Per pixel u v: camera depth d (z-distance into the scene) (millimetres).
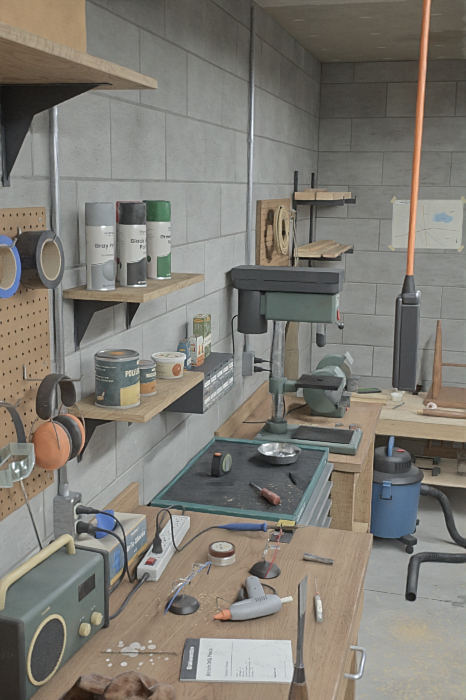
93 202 1811
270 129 3775
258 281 3138
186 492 2522
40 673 1479
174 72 2476
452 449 5047
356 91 4954
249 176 3399
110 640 1664
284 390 3243
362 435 3340
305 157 4687
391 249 5075
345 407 3686
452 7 3417
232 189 3203
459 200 4916
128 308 2228
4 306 1566
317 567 1993
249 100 3366
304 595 1398
